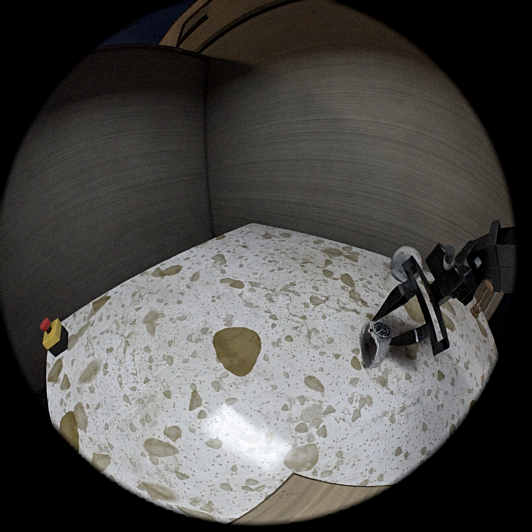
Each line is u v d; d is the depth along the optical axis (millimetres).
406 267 153
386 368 138
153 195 866
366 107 323
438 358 89
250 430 102
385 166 416
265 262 457
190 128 863
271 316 277
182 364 182
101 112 268
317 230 776
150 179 803
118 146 512
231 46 378
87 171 403
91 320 204
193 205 1169
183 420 102
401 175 380
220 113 805
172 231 1084
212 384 160
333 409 113
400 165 363
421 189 331
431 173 260
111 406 72
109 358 147
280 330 247
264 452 73
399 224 470
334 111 431
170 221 1045
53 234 294
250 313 286
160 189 894
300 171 698
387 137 342
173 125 746
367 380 135
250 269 426
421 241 406
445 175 203
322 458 52
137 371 149
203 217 1289
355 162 503
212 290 348
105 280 694
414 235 427
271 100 571
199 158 1049
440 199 269
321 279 372
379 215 527
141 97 428
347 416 97
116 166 564
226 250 538
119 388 108
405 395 80
